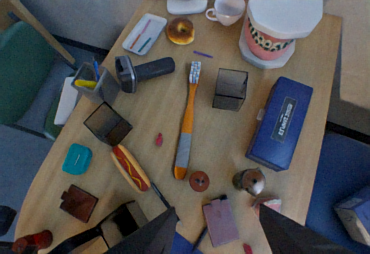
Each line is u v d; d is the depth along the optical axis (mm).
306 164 431
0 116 644
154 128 496
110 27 1139
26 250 326
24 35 643
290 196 413
